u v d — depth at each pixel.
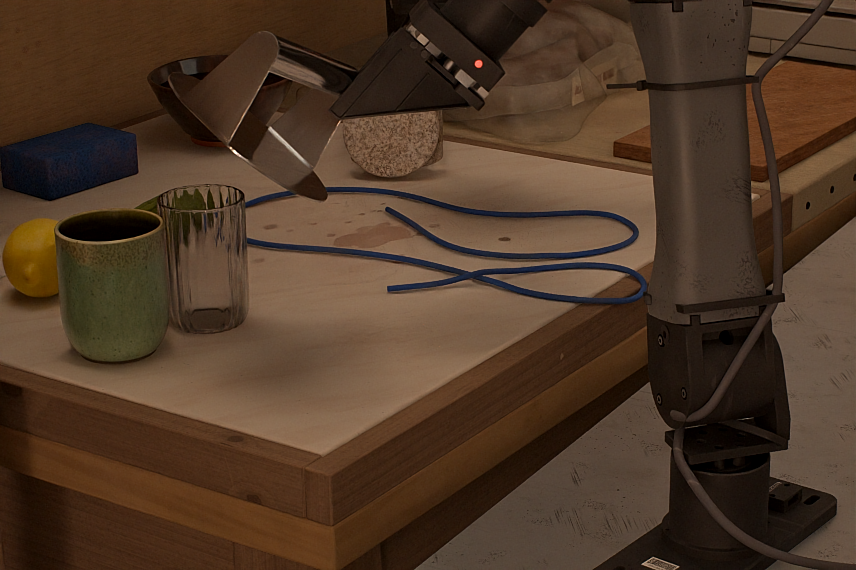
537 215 1.763
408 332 1.516
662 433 1.425
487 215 1.770
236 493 1.343
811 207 1.868
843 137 1.992
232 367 1.457
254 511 1.339
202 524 1.371
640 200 1.812
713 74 1.183
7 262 1.576
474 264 1.657
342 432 1.346
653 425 1.438
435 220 1.768
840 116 2.007
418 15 1.411
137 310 1.446
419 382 1.425
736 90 1.189
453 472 1.417
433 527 1.478
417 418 1.371
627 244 1.691
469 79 1.417
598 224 1.750
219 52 2.215
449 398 1.402
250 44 1.344
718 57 1.181
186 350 1.489
